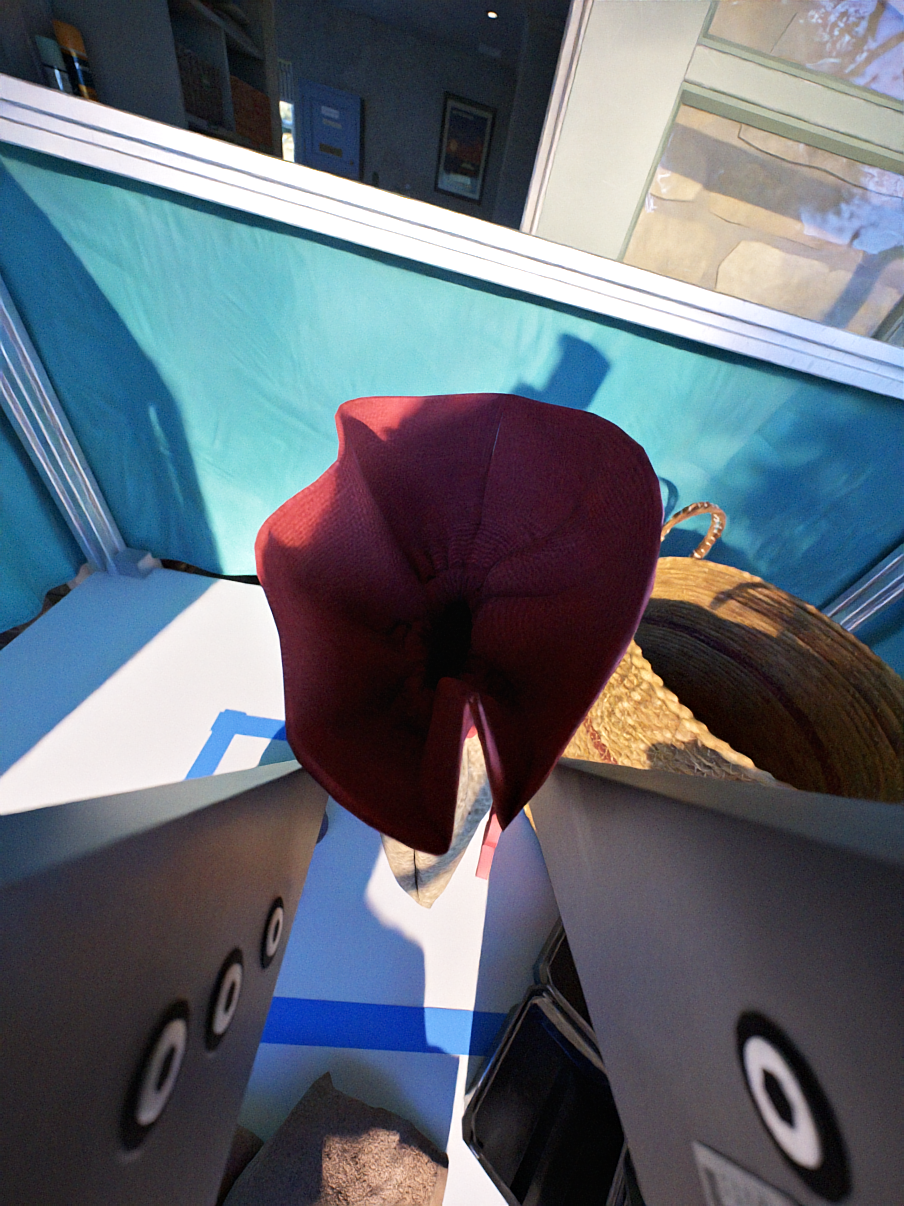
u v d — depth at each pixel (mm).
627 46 392
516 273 374
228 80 1459
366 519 102
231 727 532
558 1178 327
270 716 555
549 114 531
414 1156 313
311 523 92
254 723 543
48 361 493
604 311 391
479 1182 319
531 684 110
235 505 635
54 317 466
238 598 693
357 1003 375
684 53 390
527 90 2574
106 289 451
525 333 446
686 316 397
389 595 117
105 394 529
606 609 80
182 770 484
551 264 375
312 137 3417
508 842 505
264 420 538
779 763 481
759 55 392
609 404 500
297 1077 337
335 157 3494
